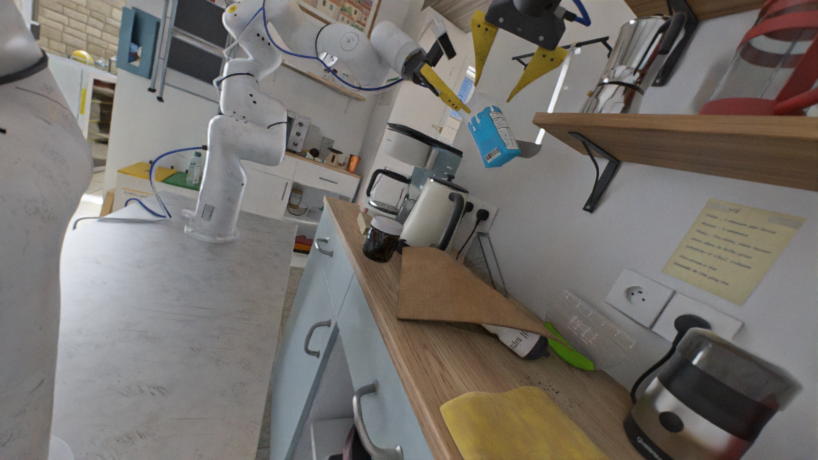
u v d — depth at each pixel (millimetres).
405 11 2191
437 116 2610
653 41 479
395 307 475
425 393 321
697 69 530
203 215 693
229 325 481
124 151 1873
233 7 680
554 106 793
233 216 732
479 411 294
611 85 513
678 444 328
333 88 2130
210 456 304
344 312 607
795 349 371
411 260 552
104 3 3836
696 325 431
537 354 448
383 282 546
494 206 893
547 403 354
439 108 2589
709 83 510
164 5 1611
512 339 460
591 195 632
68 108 221
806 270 377
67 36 3813
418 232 719
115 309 427
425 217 713
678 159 466
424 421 296
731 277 434
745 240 430
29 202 143
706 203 477
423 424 297
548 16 343
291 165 1923
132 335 399
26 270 151
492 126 517
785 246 396
